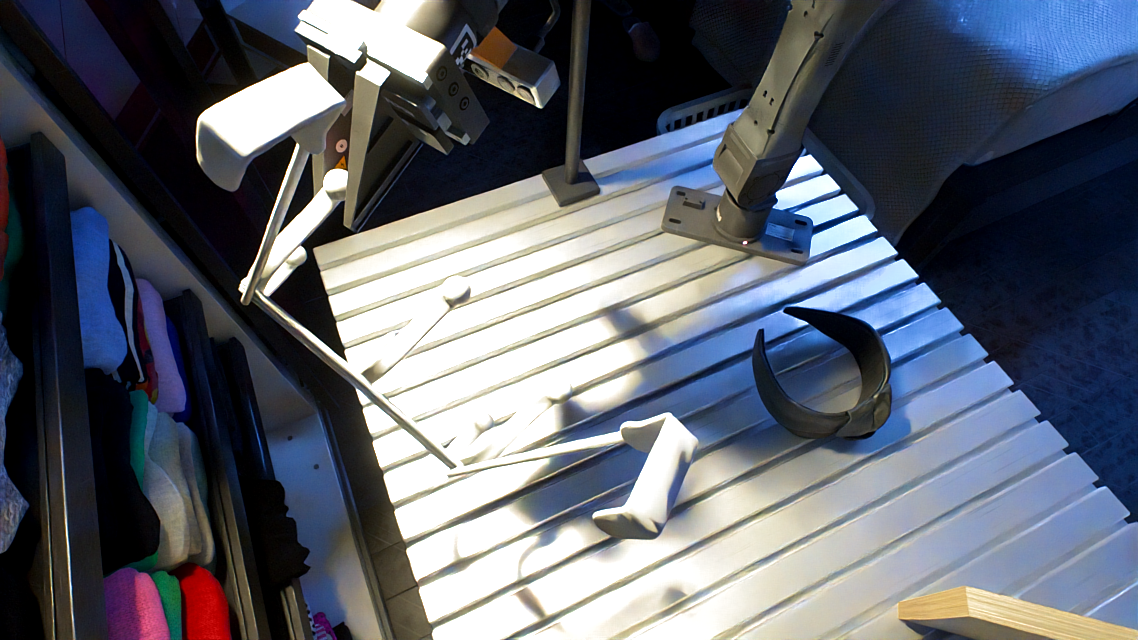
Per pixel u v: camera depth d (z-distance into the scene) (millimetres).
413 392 666
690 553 598
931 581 589
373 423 648
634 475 624
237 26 2010
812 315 683
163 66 1161
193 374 891
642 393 670
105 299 717
